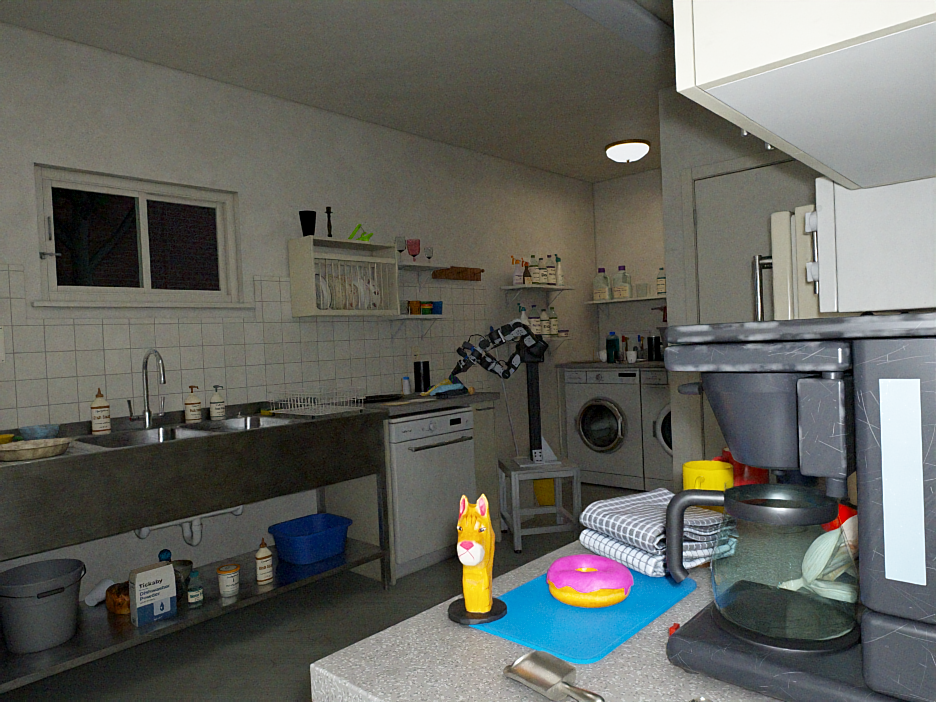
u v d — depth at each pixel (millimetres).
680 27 615
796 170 3225
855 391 501
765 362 541
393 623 2866
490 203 4833
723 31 587
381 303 3949
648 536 831
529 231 5179
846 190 1187
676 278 3671
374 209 4020
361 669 648
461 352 3936
